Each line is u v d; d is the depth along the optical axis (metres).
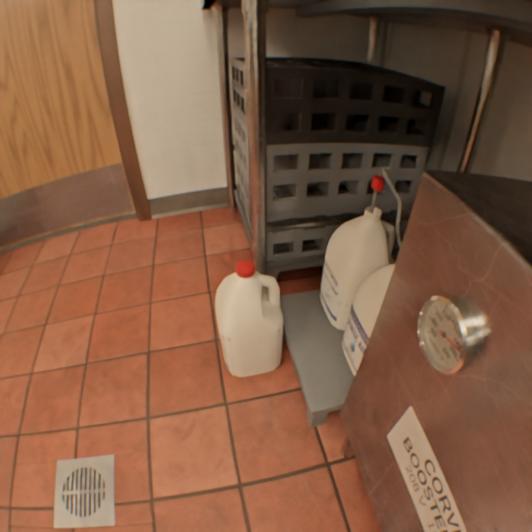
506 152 0.652
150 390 0.796
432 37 0.730
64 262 1.172
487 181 0.240
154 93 0.972
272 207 0.792
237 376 0.822
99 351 0.873
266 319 0.684
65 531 0.542
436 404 0.283
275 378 0.826
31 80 0.790
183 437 0.715
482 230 0.192
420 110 0.651
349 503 0.618
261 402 0.781
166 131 1.099
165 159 1.186
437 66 0.774
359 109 0.633
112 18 0.693
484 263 0.197
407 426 0.343
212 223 1.325
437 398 0.280
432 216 0.244
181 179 1.273
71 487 0.612
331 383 0.701
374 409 0.431
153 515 0.594
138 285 1.064
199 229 1.293
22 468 0.622
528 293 0.162
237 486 0.646
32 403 0.748
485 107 0.569
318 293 0.890
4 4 0.480
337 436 0.721
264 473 0.664
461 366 0.226
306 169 0.731
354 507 0.612
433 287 0.264
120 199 1.320
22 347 0.875
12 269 1.162
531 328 0.163
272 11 0.826
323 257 0.944
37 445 0.669
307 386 0.696
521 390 0.176
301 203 0.802
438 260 0.249
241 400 0.786
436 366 0.259
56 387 0.787
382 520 0.440
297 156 0.729
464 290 0.224
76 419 0.729
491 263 0.190
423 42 0.780
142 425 0.730
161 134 1.102
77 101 0.938
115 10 0.682
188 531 0.575
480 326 0.212
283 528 0.586
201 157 1.222
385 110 0.643
